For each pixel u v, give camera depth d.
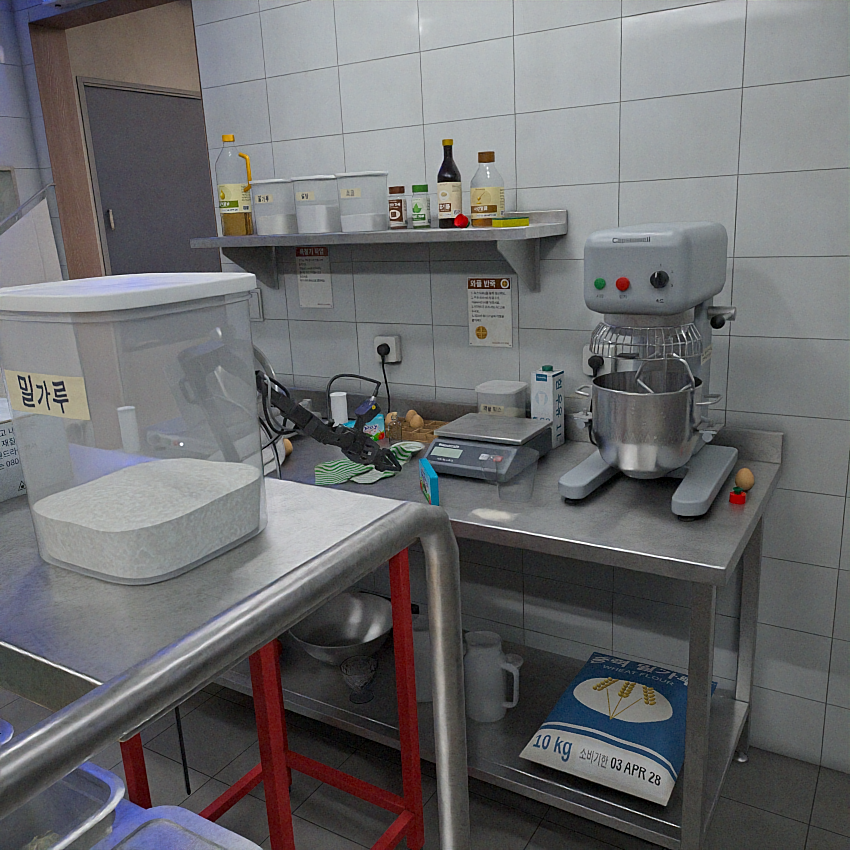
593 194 2.161
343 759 2.348
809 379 1.993
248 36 2.624
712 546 1.581
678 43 1.960
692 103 1.977
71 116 3.351
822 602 2.111
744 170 1.953
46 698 0.393
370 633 2.590
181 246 4.046
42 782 0.304
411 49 2.333
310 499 0.587
